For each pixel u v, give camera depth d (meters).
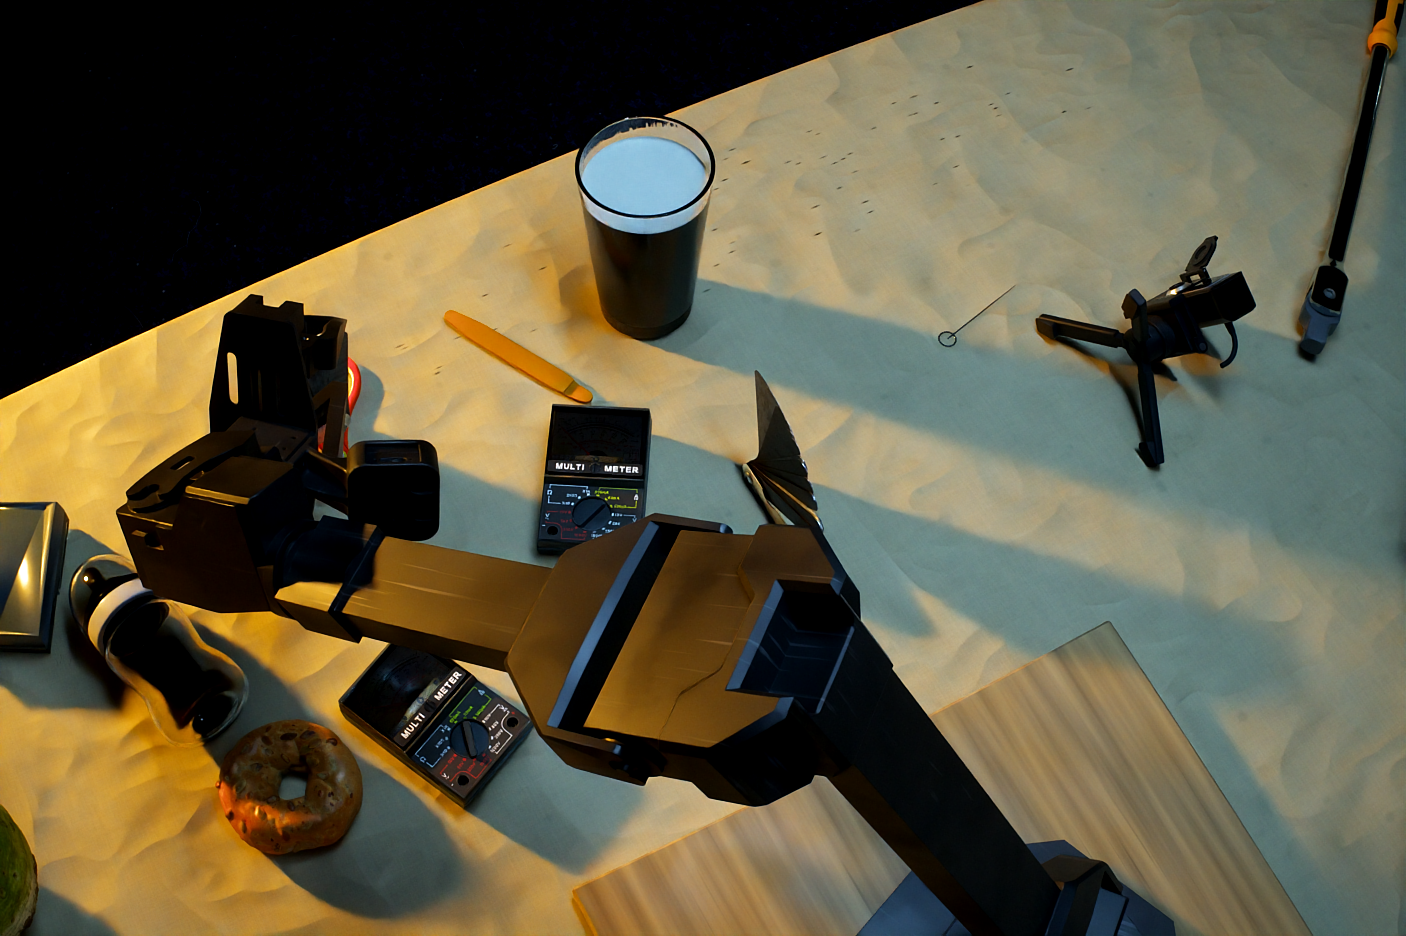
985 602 0.998
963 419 1.068
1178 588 1.006
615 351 1.088
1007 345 1.100
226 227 2.178
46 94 2.315
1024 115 1.214
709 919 0.875
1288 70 1.260
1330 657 0.982
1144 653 0.982
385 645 0.971
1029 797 0.917
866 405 1.071
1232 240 1.158
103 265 2.140
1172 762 0.929
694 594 0.576
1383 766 0.942
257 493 0.662
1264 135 1.218
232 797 0.887
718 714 0.528
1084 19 1.276
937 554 1.015
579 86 2.328
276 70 2.339
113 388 1.061
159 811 0.908
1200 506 1.038
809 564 0.552
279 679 0.956
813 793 0.916
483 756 0.910
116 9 2.415
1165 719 0.944
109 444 1.038
